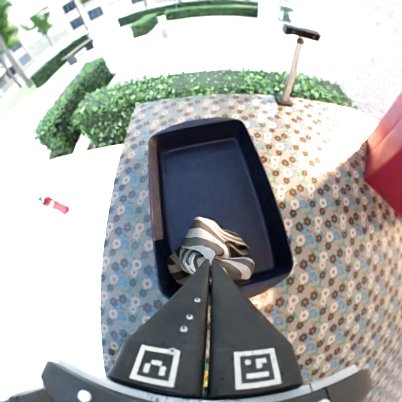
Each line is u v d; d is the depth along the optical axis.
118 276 0.373
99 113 0.811
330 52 0.731
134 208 0.436
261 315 0.073
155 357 0.051
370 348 0.179
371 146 0.381
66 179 1.316
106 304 0.347
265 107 0.527
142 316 0.330
